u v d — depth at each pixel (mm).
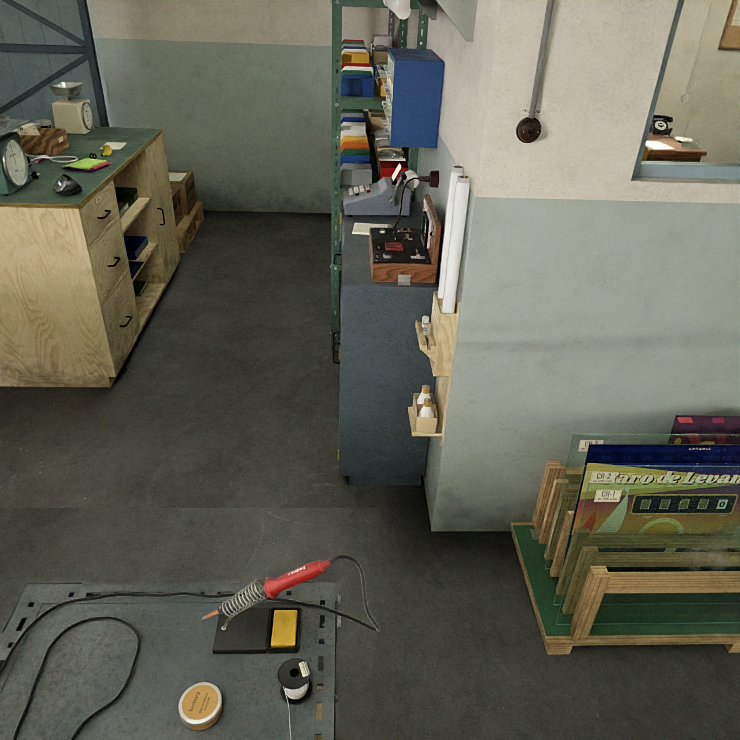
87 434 2691
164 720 917
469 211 1684
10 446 2608
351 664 1847
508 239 1684
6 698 936
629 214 1658
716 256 1733
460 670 1843
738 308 1826
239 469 2539
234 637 1020
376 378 2194
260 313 3676
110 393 2949
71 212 2510
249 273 4144
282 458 2605
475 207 1632
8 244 2574
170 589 1105
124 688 949
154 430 2730
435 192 2289
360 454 2383
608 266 1738
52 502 2350
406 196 2513
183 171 4745
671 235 1694
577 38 1425
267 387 3037
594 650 1913
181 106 4718
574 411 2013
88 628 1038
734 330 1867
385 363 2161
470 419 2016
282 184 5065
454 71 1935
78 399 2901
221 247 4503
